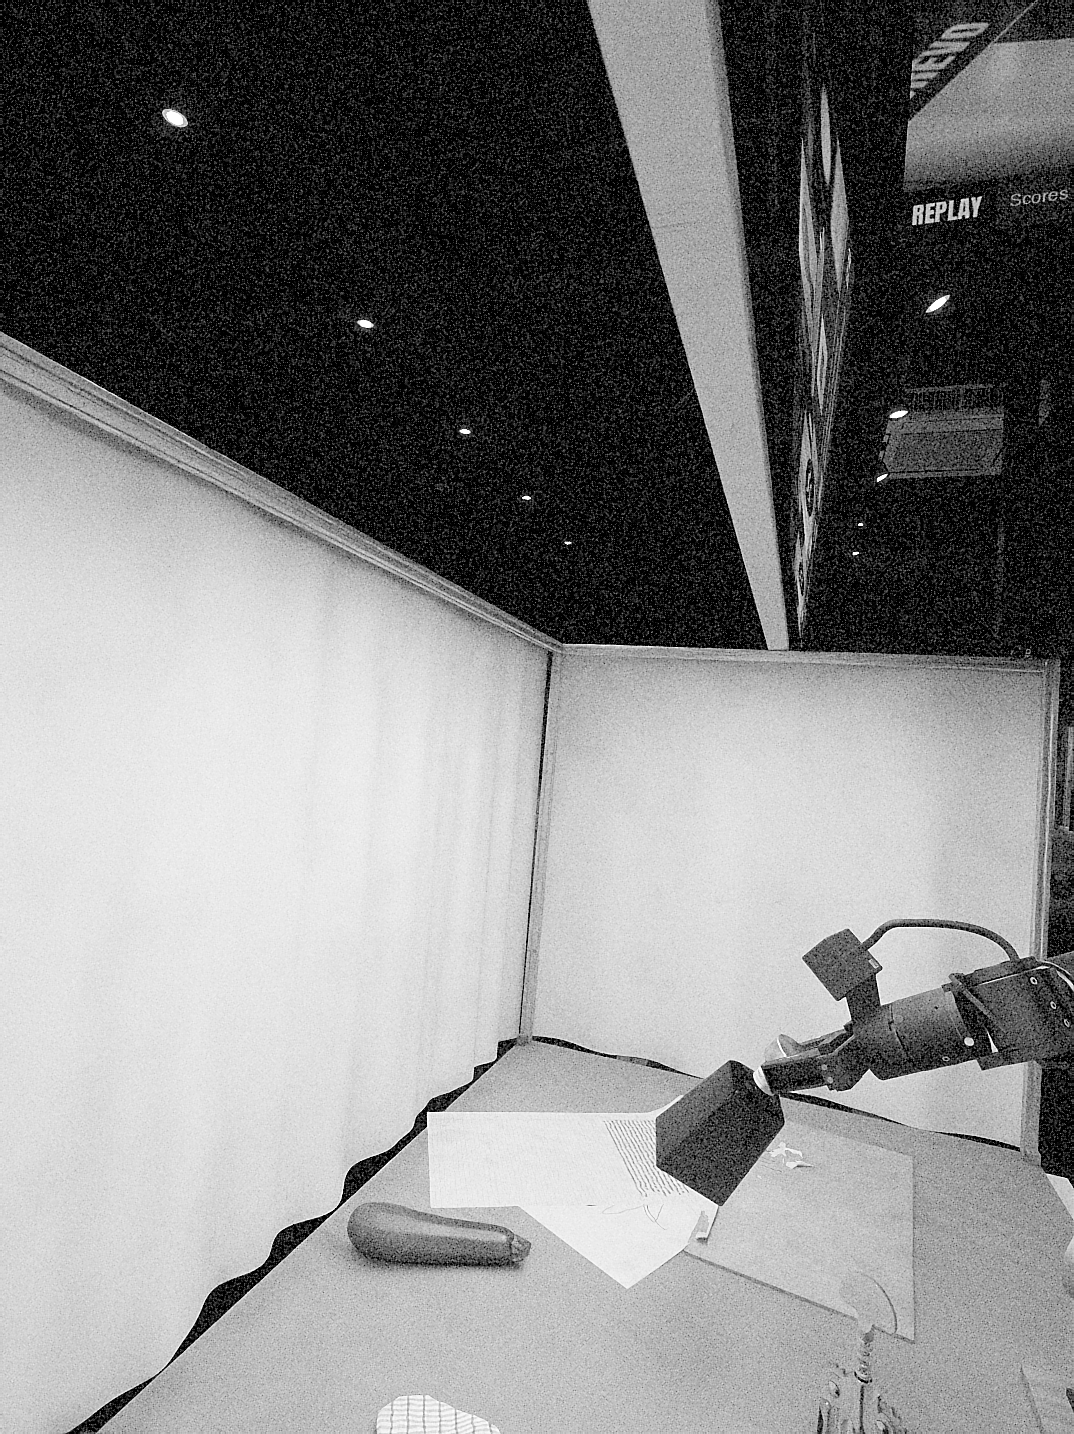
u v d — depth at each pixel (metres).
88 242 5.599
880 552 6.369
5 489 0.491
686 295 0.359
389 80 4.048
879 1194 1.016
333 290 5.205
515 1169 1.005
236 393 7.795
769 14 2.967
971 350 5.992
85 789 0.567
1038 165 1.396
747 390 0.443
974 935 1.245
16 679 0.509
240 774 0.718
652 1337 0.733
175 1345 0.666
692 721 1.432
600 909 1.461
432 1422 0.614
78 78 4.199
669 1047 1.399
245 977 0.755
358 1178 1.500
